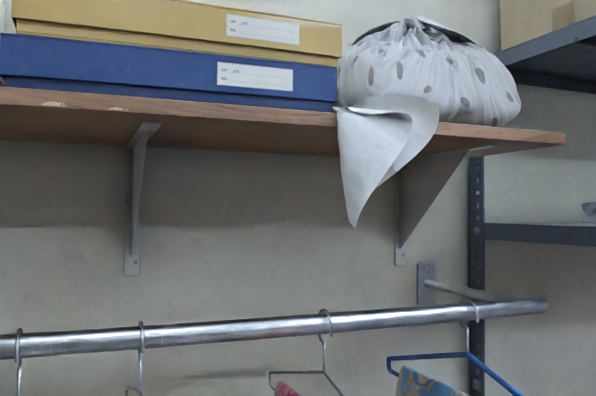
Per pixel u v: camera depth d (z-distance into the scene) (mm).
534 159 1157
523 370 1124
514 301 766
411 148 667
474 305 728
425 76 719
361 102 726
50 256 790
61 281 794
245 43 615
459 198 1076
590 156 1223
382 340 997
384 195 1010
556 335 1163
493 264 1103
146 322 839
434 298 1040
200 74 593
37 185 787
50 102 524
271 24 627
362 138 632
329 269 962
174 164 864
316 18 970
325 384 950
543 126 1170
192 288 868
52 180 795
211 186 886
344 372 965
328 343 956
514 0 1036
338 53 659
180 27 587
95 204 817
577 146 1208
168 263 855
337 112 639
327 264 960
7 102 510
